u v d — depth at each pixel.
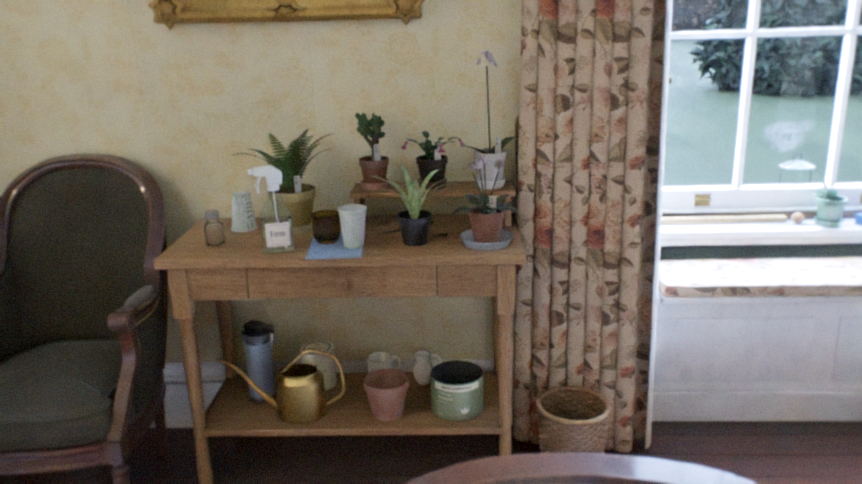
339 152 2.406
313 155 2.411
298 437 2.606
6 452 1.969
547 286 2.344
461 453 2.489
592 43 2.117
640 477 0.824
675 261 2.735
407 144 2.392
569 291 2.341
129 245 2.382
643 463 0.848
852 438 2.528
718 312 2.535
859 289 2.481
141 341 2.090
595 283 2.318
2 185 2.468
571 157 2.219
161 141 2.411
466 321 2.565
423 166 2.268
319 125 2.382
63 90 2.372
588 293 2.333
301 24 2.294
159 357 2.262
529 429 2.526
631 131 2.168
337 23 2.290
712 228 2.761
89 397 2.025
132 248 2.379
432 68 2.321
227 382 2.530
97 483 2.388
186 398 2.653
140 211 2.361
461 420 2.260
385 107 2.360
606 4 2.079
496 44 2.295
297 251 2.101
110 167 2.368
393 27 2.289
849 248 2.761
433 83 2.334
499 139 2.256
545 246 2.305
